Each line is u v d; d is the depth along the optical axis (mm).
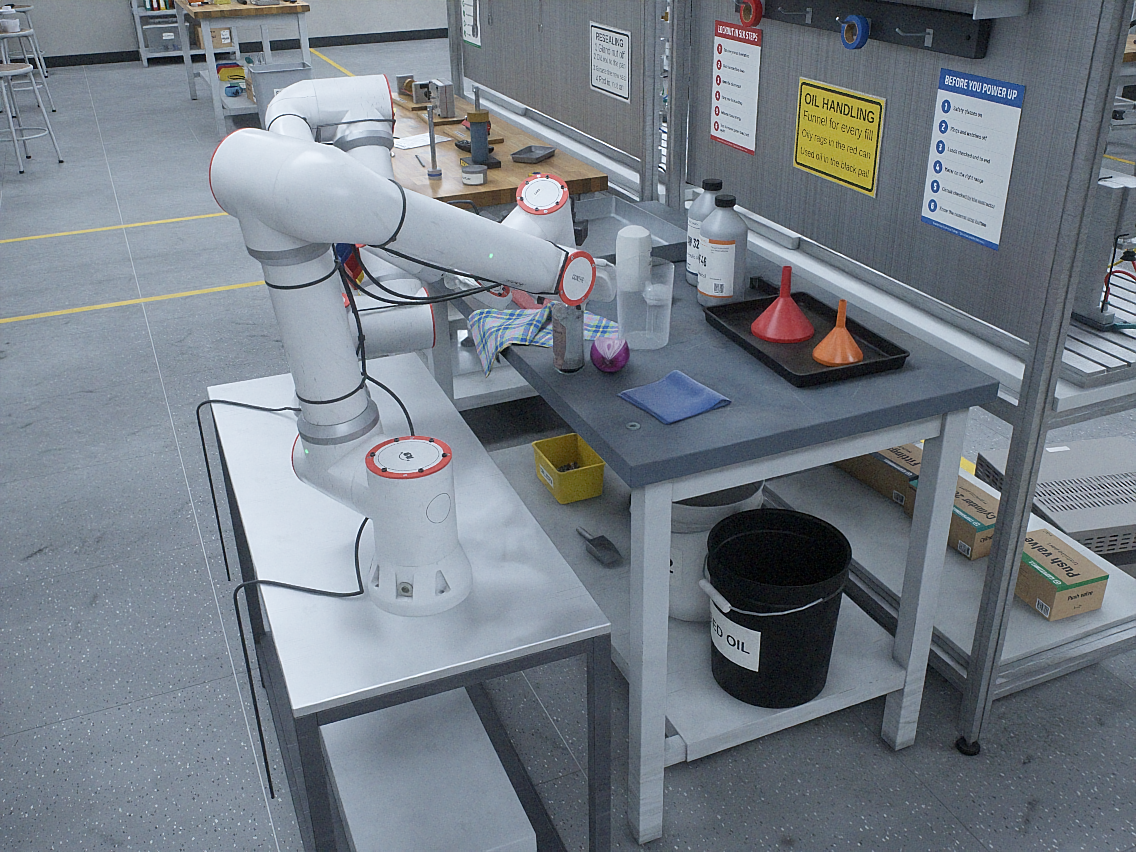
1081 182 1742
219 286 4972
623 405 1854
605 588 2475
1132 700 2438
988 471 3138
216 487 3350
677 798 2206
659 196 3157
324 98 2041
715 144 2817
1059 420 1962
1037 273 1912
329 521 1736
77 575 2943
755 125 2625
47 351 4328
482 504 1774
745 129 2669
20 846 2125
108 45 10816
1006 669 2266
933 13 1983
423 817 1848
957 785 2224
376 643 1461
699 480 1785
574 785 2241
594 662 1510
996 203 1964
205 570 2953
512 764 2092
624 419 1807
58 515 3220
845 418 1804
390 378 2218
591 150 3648
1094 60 1675
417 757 1973
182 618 2765
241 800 2220
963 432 1977
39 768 2310
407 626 1492
